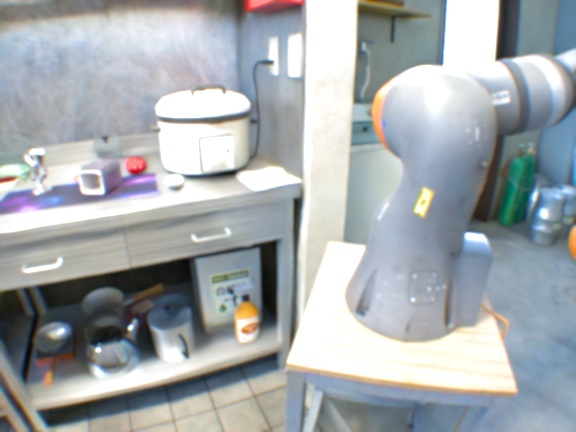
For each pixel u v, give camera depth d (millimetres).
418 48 1738
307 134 959
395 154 557
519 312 1597
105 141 1189
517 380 1197
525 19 2043
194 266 1216
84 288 1441
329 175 1019
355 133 1353
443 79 453
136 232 865
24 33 1005
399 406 1036
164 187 984
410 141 480
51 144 1184
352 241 1336
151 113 1311
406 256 550
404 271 557
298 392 555
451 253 542
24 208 824
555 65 484
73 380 1029
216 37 1308
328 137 971
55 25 1043
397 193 540
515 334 1451
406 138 486
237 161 1075
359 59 1616
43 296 1366
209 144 986
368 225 1342
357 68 1630
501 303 1680
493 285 1836
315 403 1046
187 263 1620
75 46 1102
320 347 562
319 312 646
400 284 563
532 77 482
